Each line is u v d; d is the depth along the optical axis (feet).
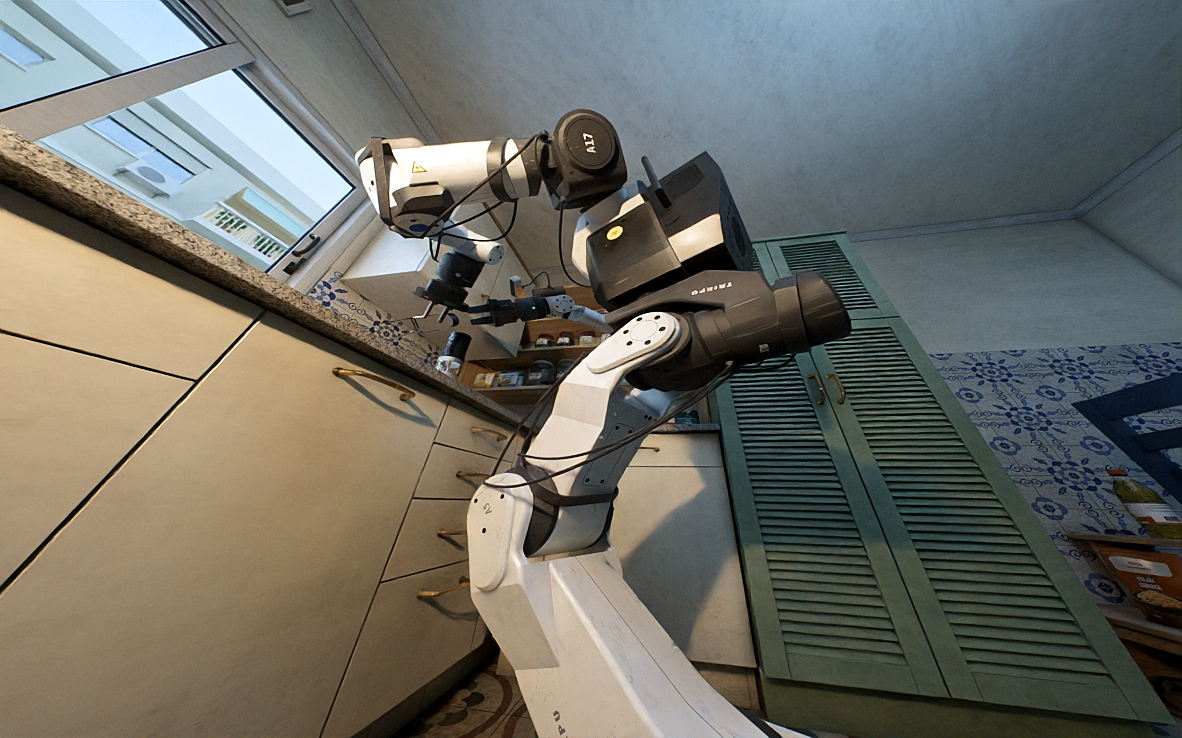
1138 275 5.310
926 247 6.492
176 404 1.139
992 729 2.116
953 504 2.711
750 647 2.504
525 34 4.086
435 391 2.381
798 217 6.550
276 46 3.172
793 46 4.126
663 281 1.616
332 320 1.551
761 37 4.054
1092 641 2.140
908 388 3.354
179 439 1.127
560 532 1.244
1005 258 5.987
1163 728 2.373
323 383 1.611
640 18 3.924
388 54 4.306
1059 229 6.161
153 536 1.056
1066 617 2.228
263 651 1.308
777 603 2.548
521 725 2.215
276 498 1.388
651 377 1.407
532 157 1.501
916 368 3.458
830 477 3.000
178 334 1.143
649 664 0.938
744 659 2.470
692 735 0.783
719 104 4.743
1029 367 4.756
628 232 1.647
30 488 0.860
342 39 3.876
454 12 3.917
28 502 0.856
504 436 3.038
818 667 2.292
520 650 1.015
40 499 0.873
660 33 4.044
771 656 2.366
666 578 2.858
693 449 3.491
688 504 3.180
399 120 4.669
